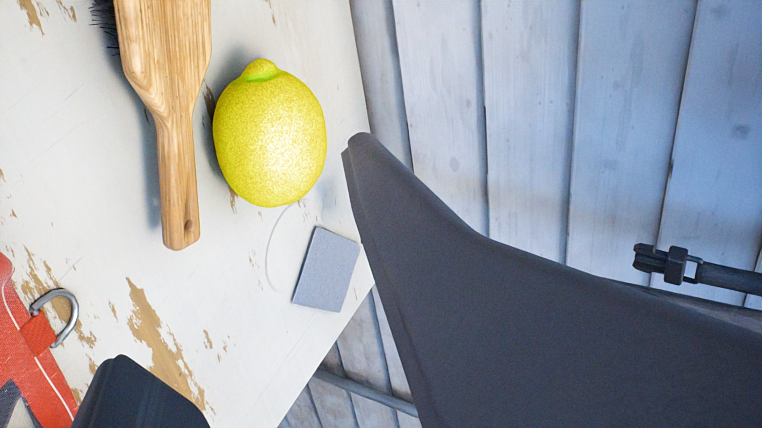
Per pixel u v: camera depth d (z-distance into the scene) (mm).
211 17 468
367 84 669
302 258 637
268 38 524
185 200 438
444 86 628
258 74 464
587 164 605
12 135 364
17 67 358
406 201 51
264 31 518
